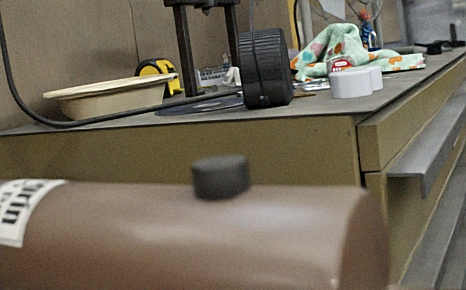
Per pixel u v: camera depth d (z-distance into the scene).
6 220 0.254
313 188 0.201
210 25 1.211
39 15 0.782
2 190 0.277
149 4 1.020
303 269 0.166
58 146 0.601
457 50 1.197
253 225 0.185
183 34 0.767
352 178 0.423
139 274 0.201
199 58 1.169
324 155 0.431
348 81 0.496
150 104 0.656
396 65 0.736
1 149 0.667
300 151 0.442
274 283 0.169
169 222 0.203
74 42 0.848
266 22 1.461
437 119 0.650
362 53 0.719
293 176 0.451
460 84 0.982
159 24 1.047
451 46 2.934
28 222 0.245
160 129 0.514
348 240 0.168
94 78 0.888
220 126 0.477
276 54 0.488
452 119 0.635
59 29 0.819
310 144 0.436
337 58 0.643
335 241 0.166
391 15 3.337
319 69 0.732
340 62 0.644
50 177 0.622
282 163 0.453
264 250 0.176
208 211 0.199
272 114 0.456
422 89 0.610
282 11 1.556
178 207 0.208
